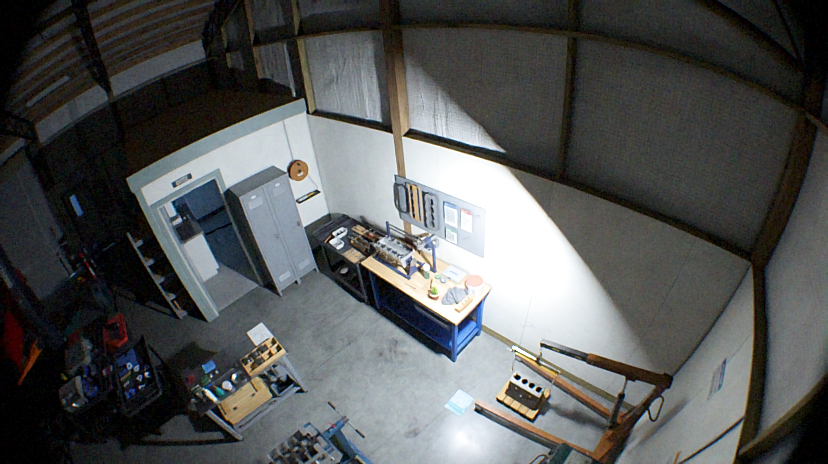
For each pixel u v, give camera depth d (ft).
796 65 2.566
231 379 9.390
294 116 15.011
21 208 12.597
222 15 18.308
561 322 10.554
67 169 16.332
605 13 5.609
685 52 4.772
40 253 15.040
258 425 10.686
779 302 3.519
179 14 15.928
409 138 11.412
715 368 4.938
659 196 6.745
